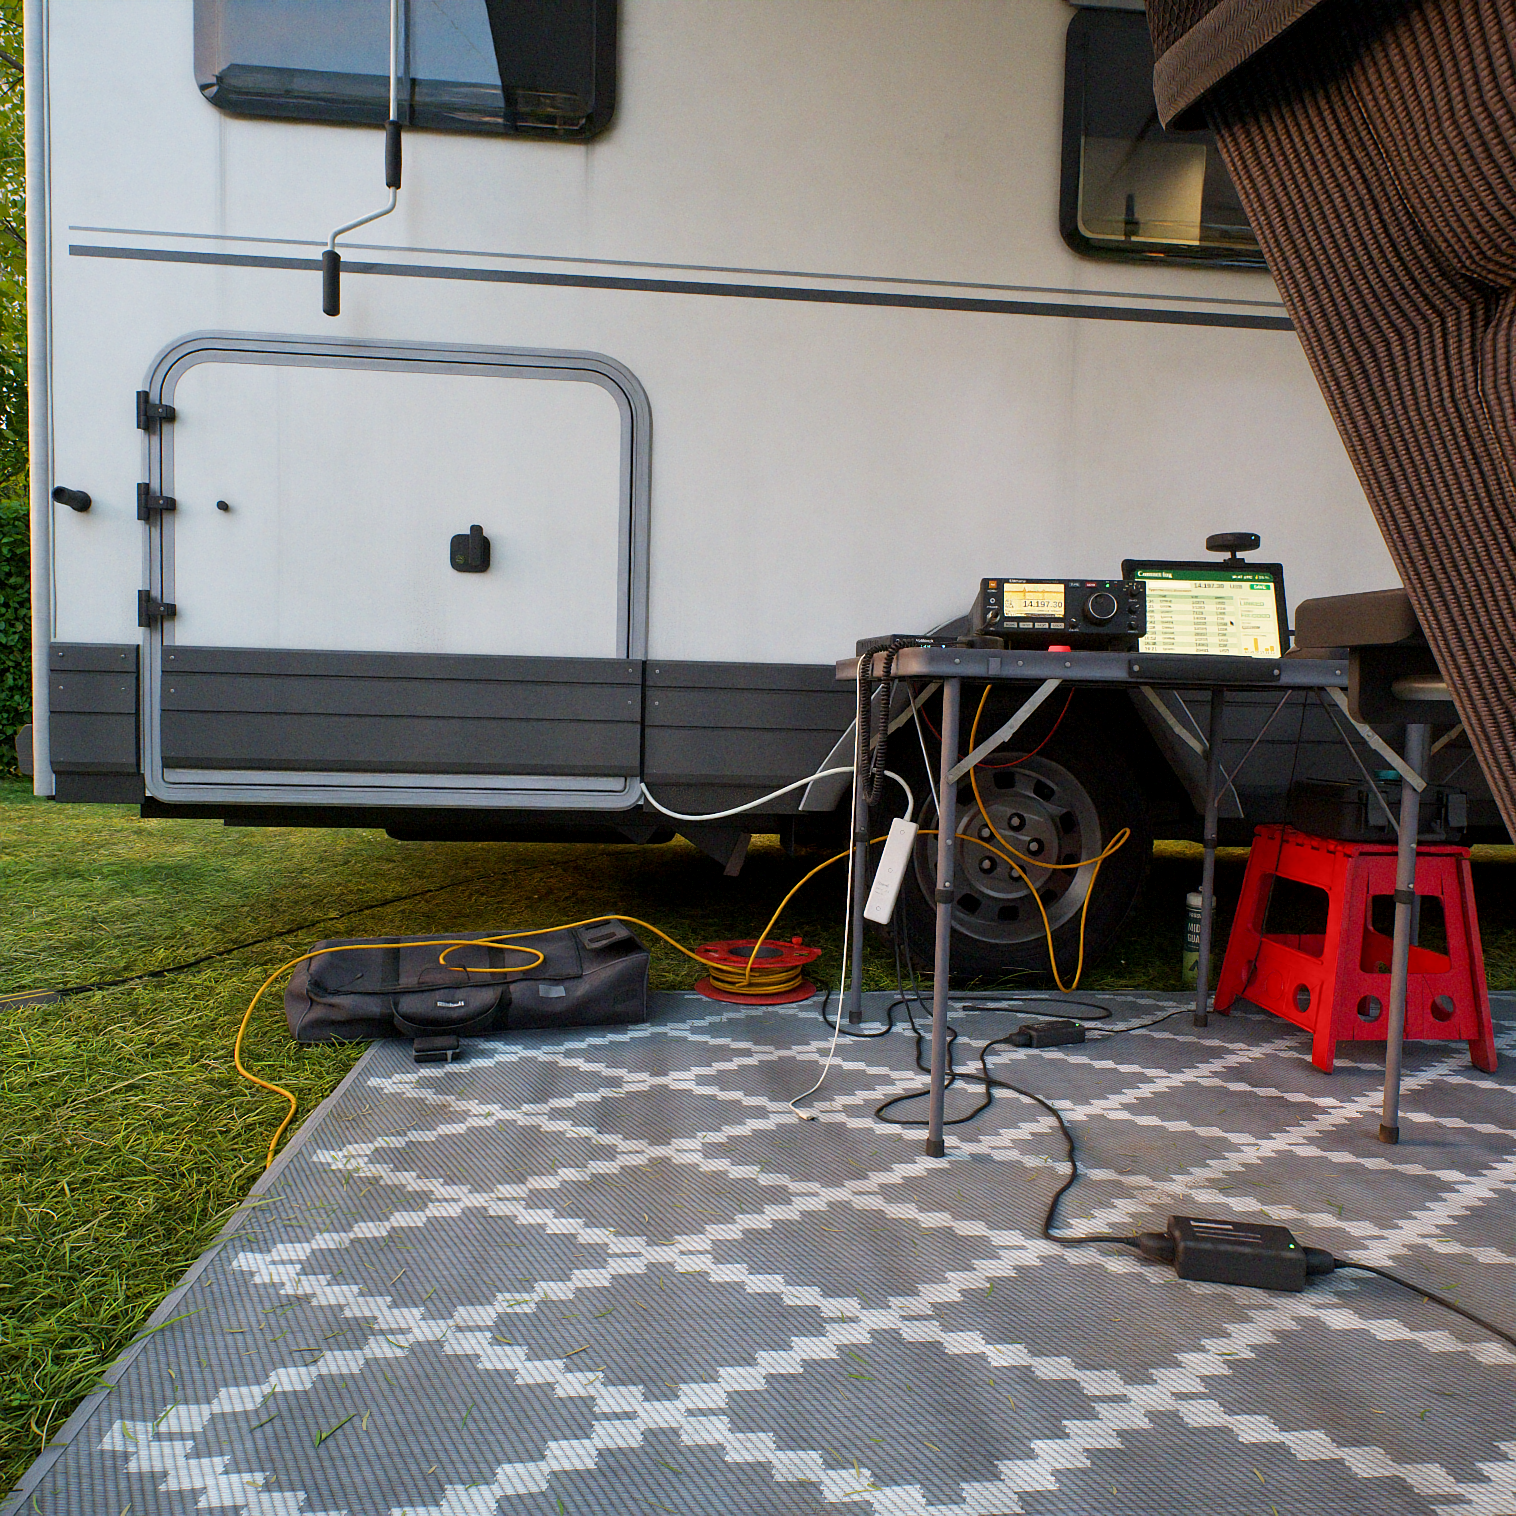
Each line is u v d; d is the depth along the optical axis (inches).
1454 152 8.38
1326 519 87.93
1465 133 8.20
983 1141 58.69
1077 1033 75.94
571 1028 76.23
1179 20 9.81
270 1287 42.59
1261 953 79.92
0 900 115.60
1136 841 90.22
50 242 77.55
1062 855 90.77
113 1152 54.50
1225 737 87.49
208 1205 48.99
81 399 78.46
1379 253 9.59
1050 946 89.29
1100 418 85.65
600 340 81.65
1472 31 7.79
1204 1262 44.75
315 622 80.61
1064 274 84.67
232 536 79.69
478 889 129.37
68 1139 55.41
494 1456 33.60
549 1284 43.38
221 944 98.91
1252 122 9.94
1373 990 71.84
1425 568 10.73
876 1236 48.02
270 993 80.70
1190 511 86.82
